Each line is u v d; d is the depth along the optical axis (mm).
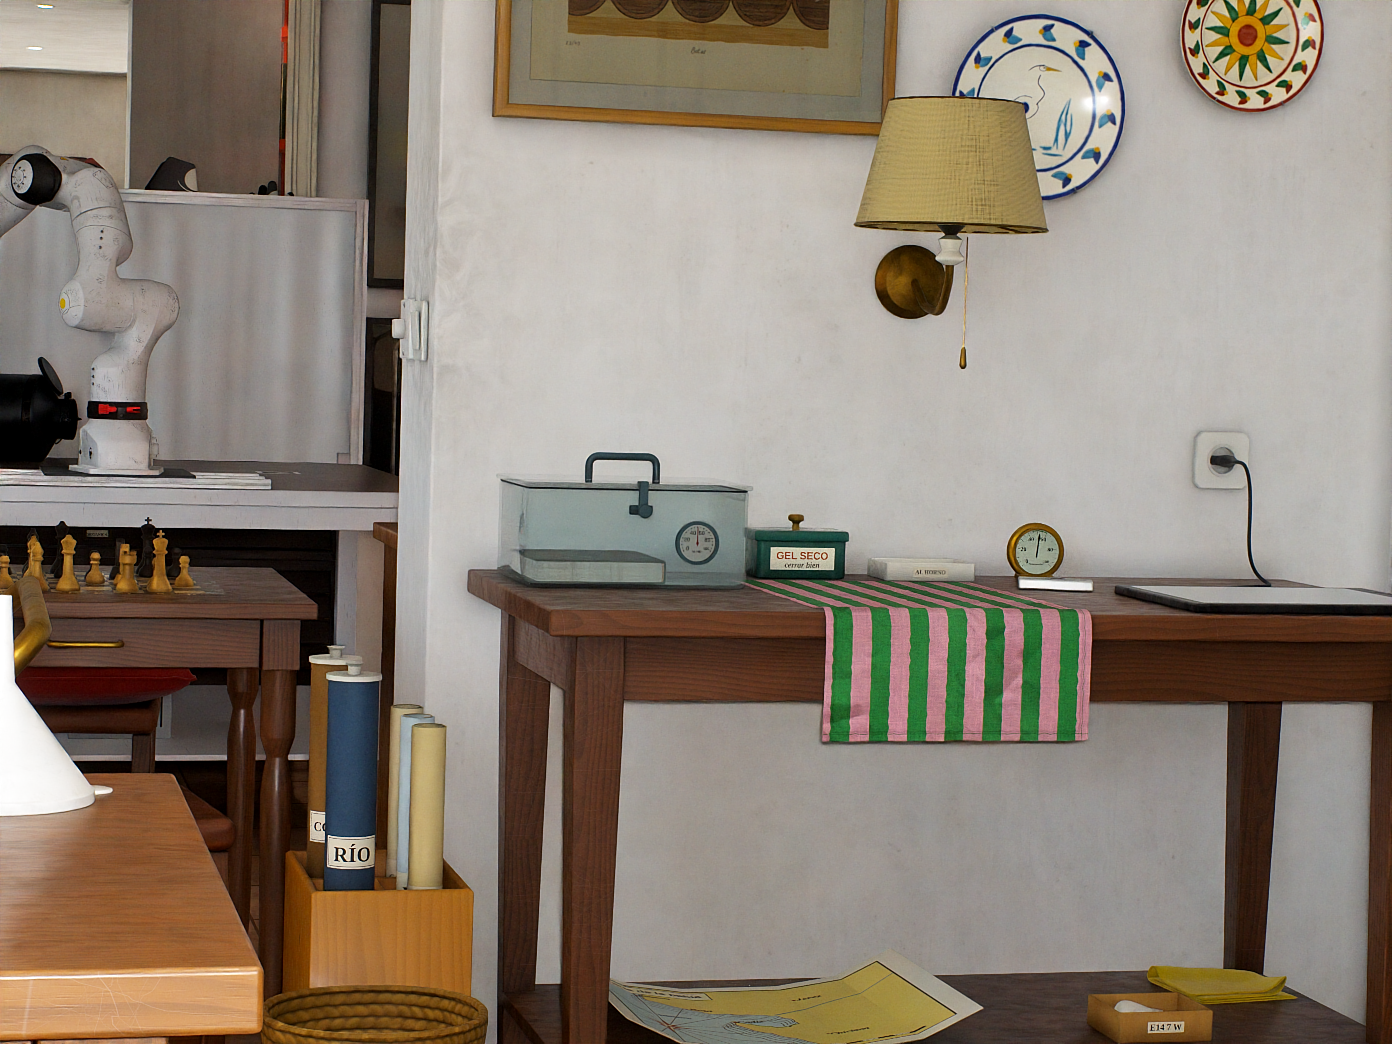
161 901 1481
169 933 1403
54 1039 1356
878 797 4154
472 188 3955
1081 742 4223
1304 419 4273
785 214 4063
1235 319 4236
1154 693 3644
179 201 7037
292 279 7156
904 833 4167
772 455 4082
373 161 8014
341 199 7135
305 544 7283
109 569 4752
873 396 4112
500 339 3978
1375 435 4302
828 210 4078
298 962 3753
